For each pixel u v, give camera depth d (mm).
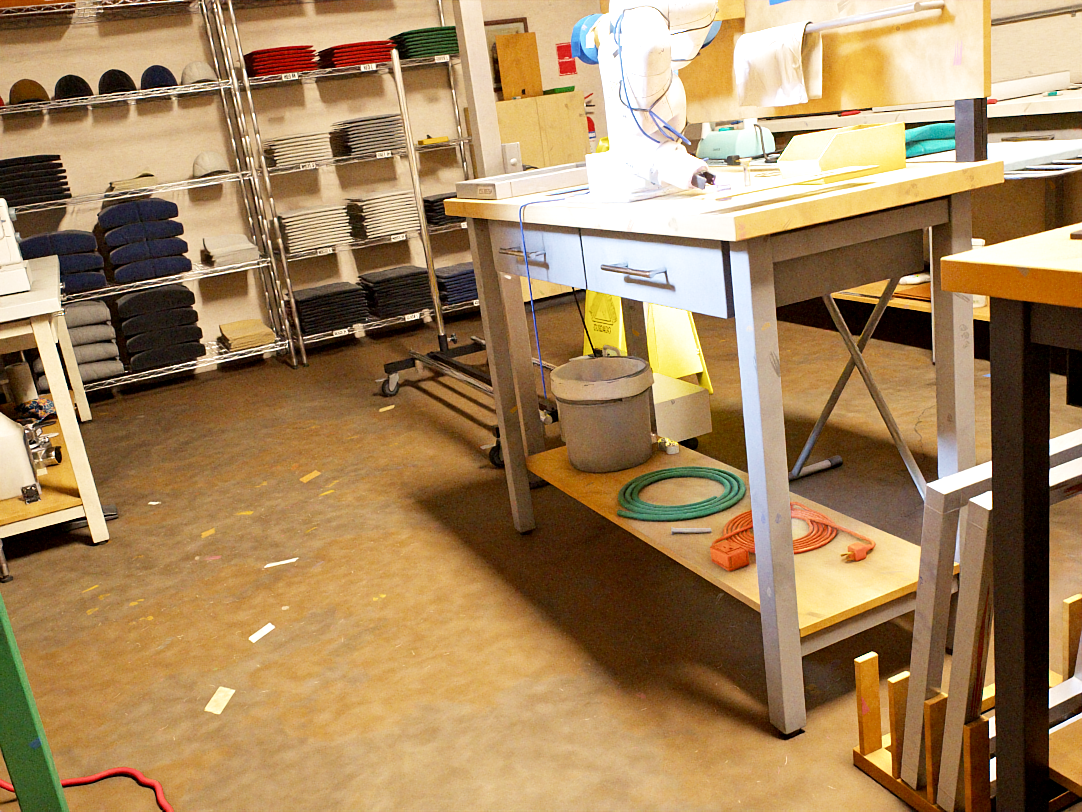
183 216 5119
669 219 1559
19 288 3077
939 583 1354
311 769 1808
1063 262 1004
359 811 1677
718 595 2214
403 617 2321
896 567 1812
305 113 5275
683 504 2220
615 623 2159
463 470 3240
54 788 1246
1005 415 1136
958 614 1326
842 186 1557
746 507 2158
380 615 2347
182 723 2017
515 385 2936
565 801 1629
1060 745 1299
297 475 3427
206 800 1764
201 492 3395
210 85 4769
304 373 4936
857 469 2792
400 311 5277
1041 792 1266
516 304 2871
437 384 4361
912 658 1431
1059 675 1720
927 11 1632
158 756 1916
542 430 3184
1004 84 3193
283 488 3317
